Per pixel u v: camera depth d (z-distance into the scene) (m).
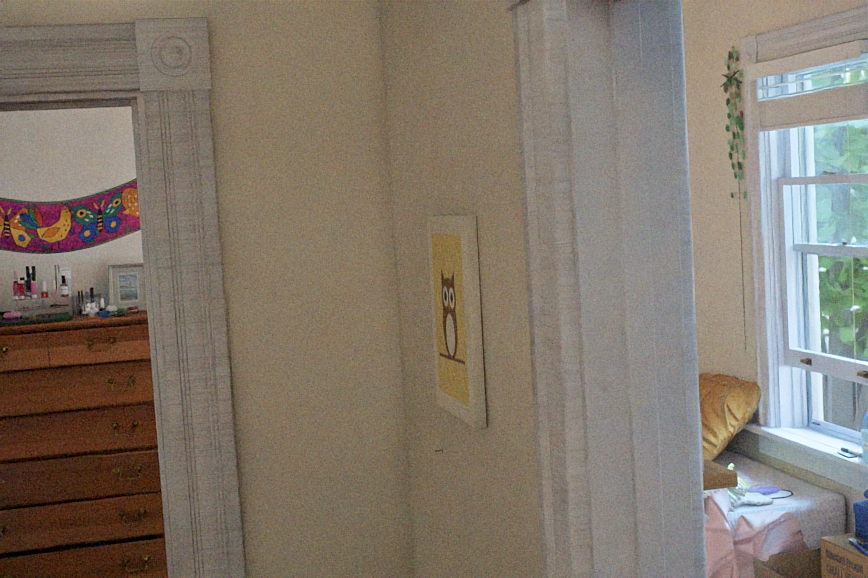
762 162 5.046
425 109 1.975
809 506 4.558
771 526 4.497
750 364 5.307
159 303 2.193
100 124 5.897
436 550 2.148
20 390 5.426
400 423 2.327
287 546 2.291
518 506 1.638
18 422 5.439
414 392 2.225
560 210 1.345
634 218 1.342
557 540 1.428
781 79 5.030
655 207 1.359
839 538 4.144
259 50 2.221
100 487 5.524
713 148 5.488
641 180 1.341
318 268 2.272
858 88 4.267
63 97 2.148
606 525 1.369
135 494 5.831
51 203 5.866
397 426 2.326
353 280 2.288
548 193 1.355
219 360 2.218
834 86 4.467
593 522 1.365
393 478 2.330
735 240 5.353
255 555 2.278
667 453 1.381
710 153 5.520
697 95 5.601
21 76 2.111
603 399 1.359
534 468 1.555
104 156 5.911
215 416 2.225
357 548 2.322
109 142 5.912
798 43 4.698
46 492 5.471
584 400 1.358
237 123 2.220
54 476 5.474
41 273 5.877
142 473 5.564
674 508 1.387
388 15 2.192
